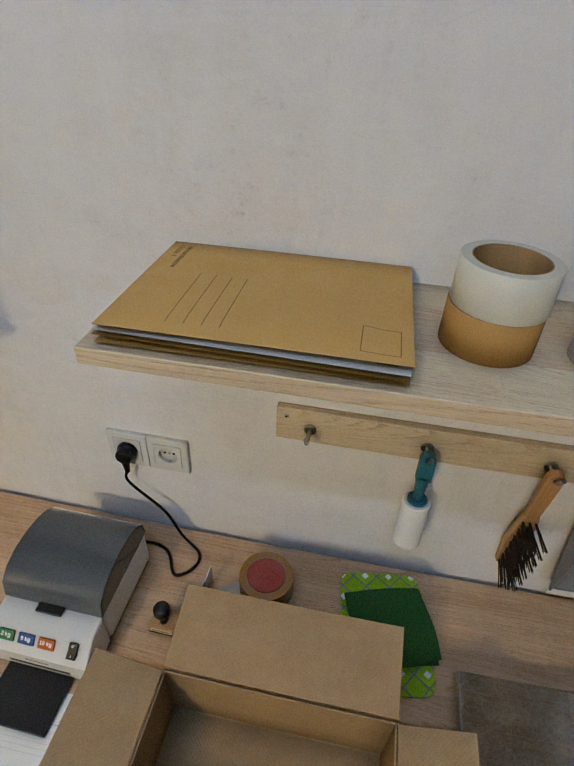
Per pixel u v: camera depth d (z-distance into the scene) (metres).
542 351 0.538
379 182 0.601
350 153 0.588
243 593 0.937
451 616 0.950
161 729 0.743
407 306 0.557
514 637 0.920
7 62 0.599
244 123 0.591
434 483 0.886
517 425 0.462
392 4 0.495
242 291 0.566
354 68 0.535
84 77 0.593
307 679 0.707
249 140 0.602
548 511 0.873
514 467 0.807
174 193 0.660
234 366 0.494
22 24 0.570
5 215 0.730
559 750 0.731
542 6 0.472
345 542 1.039
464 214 0.604
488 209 0.595
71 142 0.645
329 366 0.480
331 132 0.578
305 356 0.480
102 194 0.680
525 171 0.562
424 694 0.834
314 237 0.659
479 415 0.464
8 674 0.827
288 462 0.927
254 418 0.877
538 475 0.808
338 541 1.041
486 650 0.899
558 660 0.887
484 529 0.933
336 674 0.710
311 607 0.957
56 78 0.600
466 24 0.492
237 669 0.716
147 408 0.915
